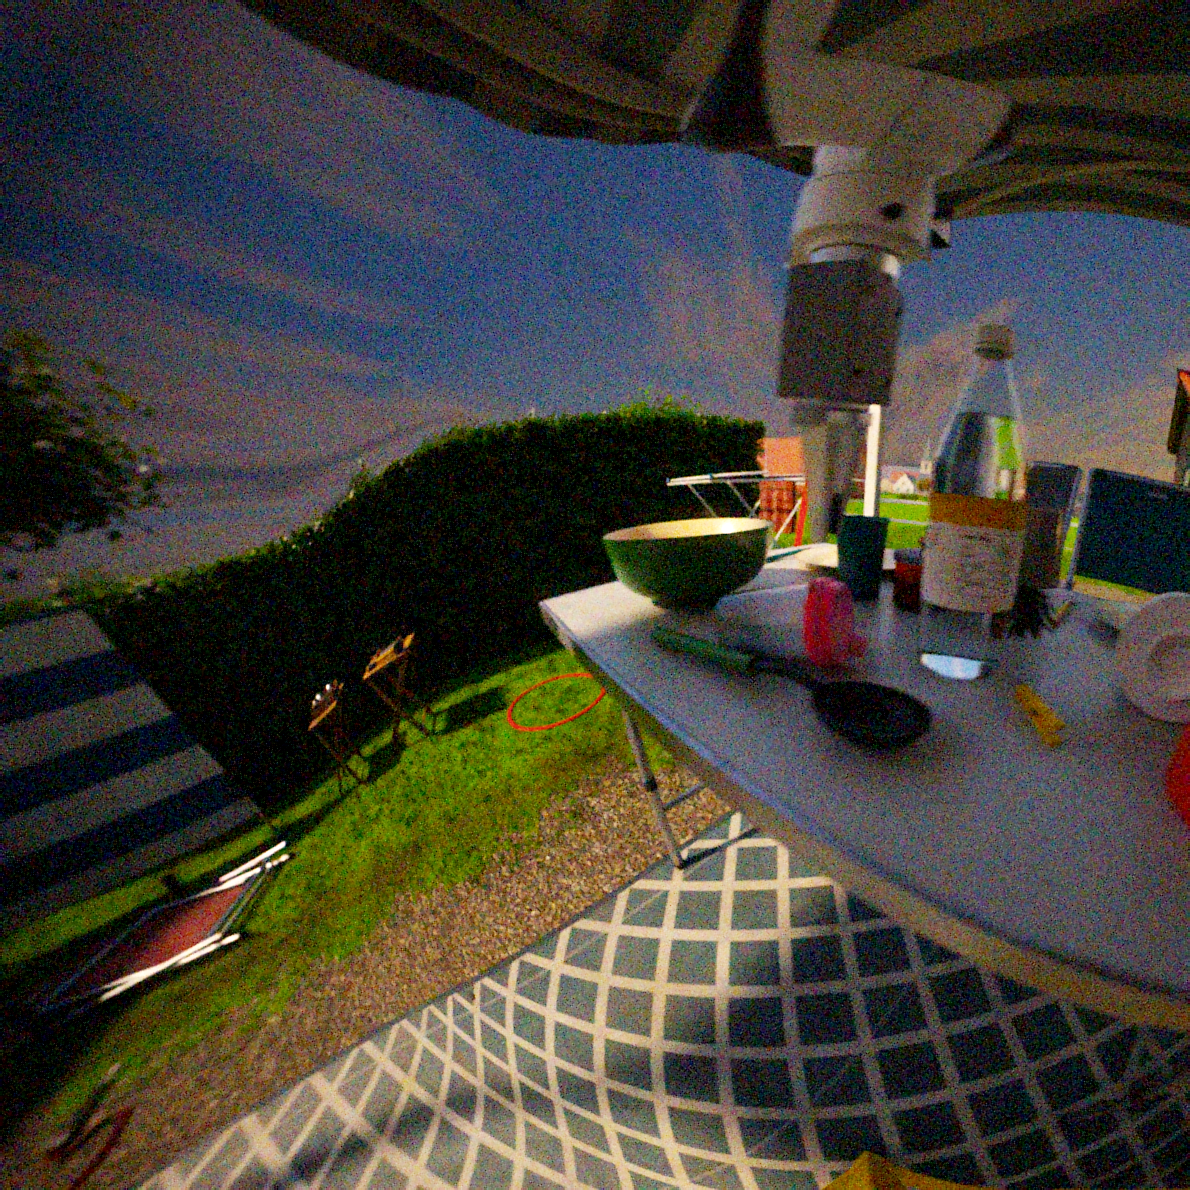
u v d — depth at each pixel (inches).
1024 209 24.43
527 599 69.50
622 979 20.32
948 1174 8.86
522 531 64.23
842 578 20.67
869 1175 4.56
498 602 62.41
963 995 24.02
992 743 10.01
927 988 24.59
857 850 6.62
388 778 22.04
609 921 24.84
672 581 15.85
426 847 19.46
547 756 42.17
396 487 24.59
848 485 10.88
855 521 18.79
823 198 4.63
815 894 32.17
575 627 15.12
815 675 12.79
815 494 9.71
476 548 53.31
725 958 24.90
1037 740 10.21
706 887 30.90
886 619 18.43
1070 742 10.18
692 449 98.70
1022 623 15.92
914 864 6.45
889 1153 11.16
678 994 20.87
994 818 7.58
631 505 87.36
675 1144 7.23
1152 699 11.32
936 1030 21.26
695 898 29.57
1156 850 6.60
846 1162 10.00
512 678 58.71
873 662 14.02
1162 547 43.01
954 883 6.11
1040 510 14.16
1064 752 9.75
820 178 4.23
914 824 7.35
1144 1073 14.59
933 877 6.21
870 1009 22.70
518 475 57.65
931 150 2.98
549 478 66.72
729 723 9.89
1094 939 4.97
